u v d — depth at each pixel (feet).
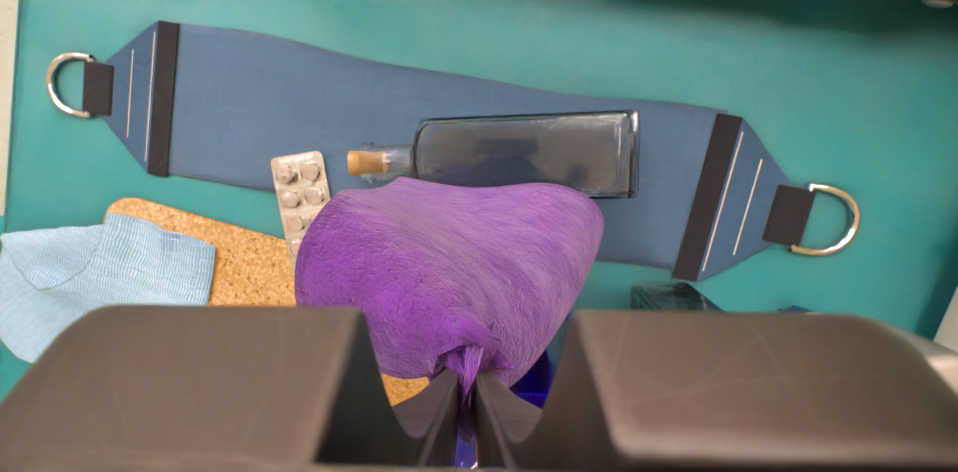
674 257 1.198
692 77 1.135
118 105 1.311
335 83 1.236
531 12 1.156
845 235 1.135
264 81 1.258
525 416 0.285
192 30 1.260
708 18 1.111
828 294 1.172
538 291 0.657
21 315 1.455
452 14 1.179
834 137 1.117
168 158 1.320
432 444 0.239
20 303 1.448
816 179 1.135
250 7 1.238
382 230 0.519
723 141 1.136
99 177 1.366
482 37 1.179
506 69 1.184
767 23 1.098
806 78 1.105
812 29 1.088
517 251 0.717
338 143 1.261
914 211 1.120
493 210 0.880
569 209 0.935
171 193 1.346
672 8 1.117
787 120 1.124
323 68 1.233
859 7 1.070
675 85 1.142
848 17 1.076
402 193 0.869
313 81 1.242
